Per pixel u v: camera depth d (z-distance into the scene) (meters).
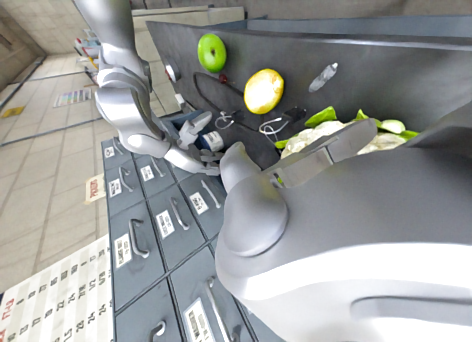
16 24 3.201
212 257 0.284
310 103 0.245
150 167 0.464
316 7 0.827
